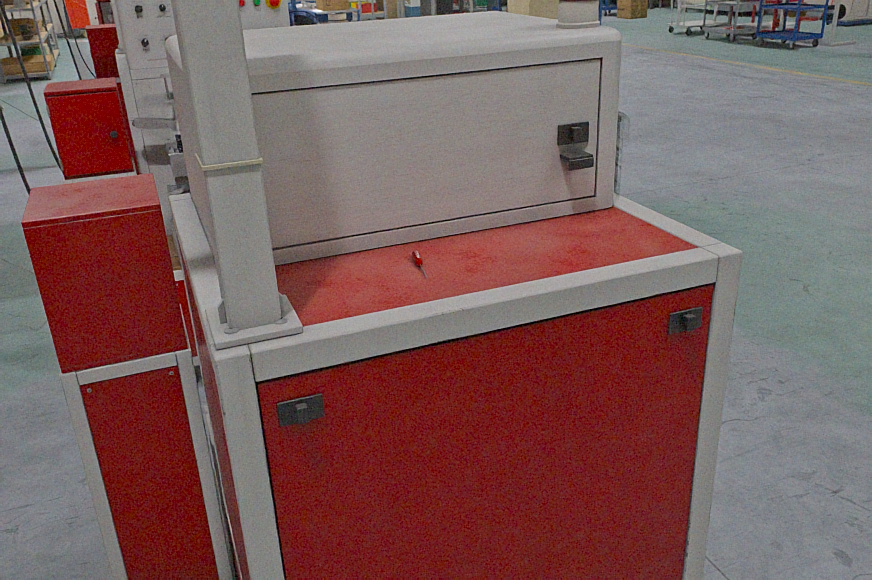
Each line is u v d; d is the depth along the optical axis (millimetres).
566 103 1192
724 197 5118
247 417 905
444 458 1036
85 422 1579
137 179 1643
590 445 1125
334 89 1056
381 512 1030
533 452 1090
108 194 1548
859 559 2175
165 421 1643
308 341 898
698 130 6844
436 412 1004
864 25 12979
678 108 7720
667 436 1176
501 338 999
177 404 1639
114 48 5080
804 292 3750
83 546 2345
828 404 2873
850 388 2966
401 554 1069
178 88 1210
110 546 1701
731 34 12773
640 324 1076
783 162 5808
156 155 3191
